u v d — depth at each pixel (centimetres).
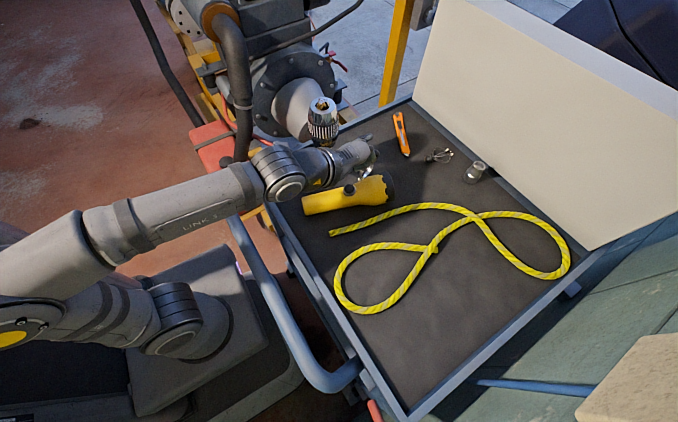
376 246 51.9
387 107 70.8
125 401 57.2
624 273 52.0
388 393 40.3
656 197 39.4
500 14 46.8
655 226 64.5
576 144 44.9
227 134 110.6
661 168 37.5
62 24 228.1
